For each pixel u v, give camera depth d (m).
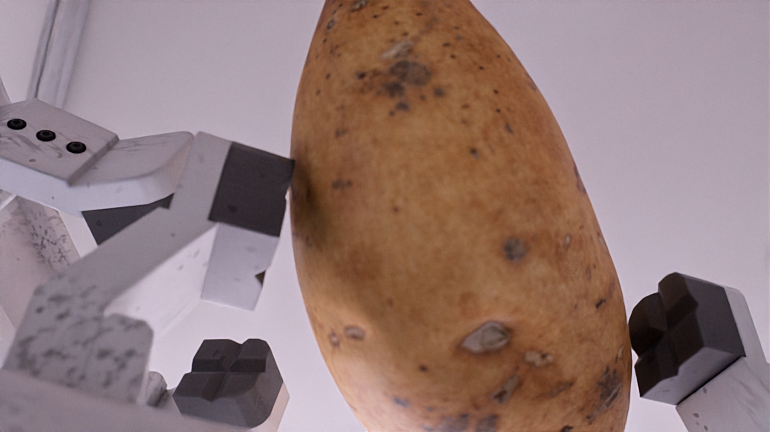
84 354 0.065
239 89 0.569
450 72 0.090
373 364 0.095
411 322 0.089
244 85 0.567
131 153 0.115
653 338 0.117
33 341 0.063
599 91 0.444
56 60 0.643
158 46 0.612
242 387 0.131
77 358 0.064
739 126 0.405
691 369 0.107
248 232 0.085
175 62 0.602
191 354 0.584
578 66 0.450
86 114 0.652
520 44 0.468
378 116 0.089
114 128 0.633
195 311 0.583
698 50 0.417
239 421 0.132
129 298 0.073
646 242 0.429
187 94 0.594
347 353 0.098
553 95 0.457
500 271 0.087
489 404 0.094
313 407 0.531
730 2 0.408
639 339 0.119
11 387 0.053
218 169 0.089
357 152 0.090
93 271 0.071
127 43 0.630
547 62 0.460
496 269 0.087
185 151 0.113
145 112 0.616
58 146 0.113
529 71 0.465
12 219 0.138
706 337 0.103
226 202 0.086
